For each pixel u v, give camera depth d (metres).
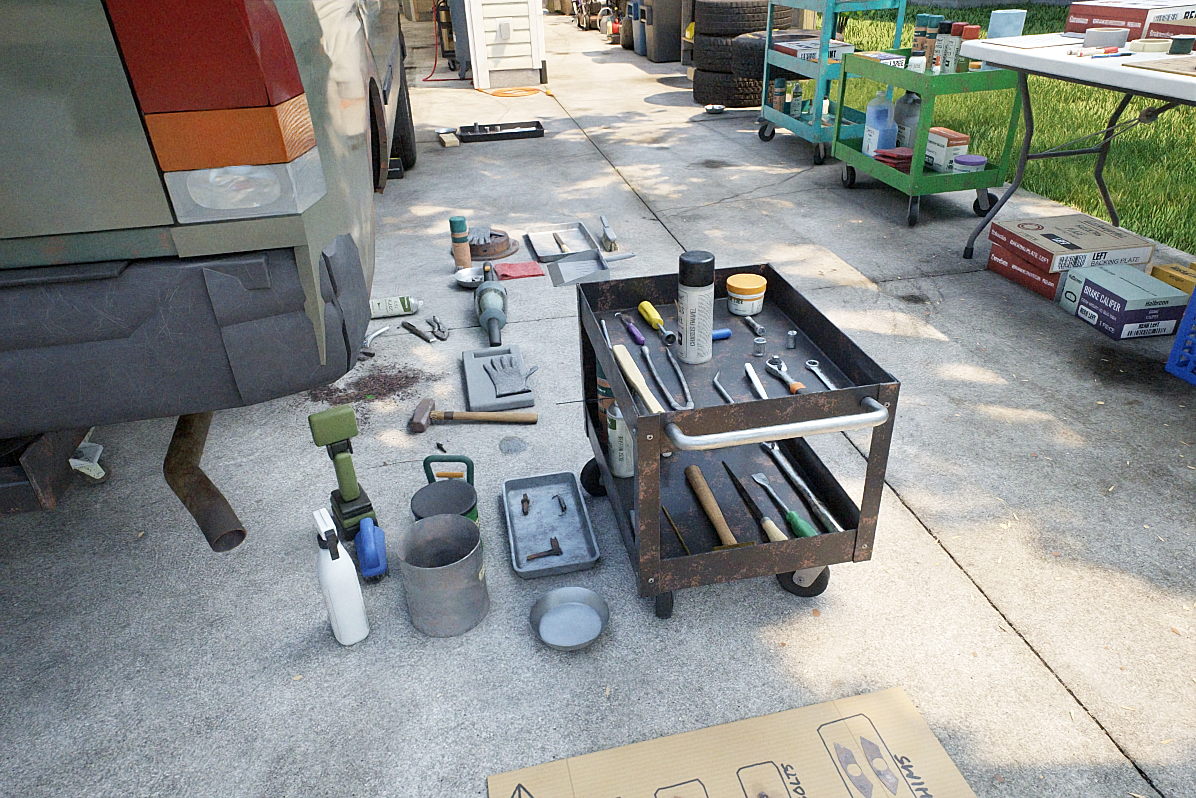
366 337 2.675
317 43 1.254
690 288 1.433
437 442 2.079
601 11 10.474
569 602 1.553
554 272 3.133
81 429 1.343
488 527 1.786
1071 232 2.823
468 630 1.519
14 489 1.193
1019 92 3.245
